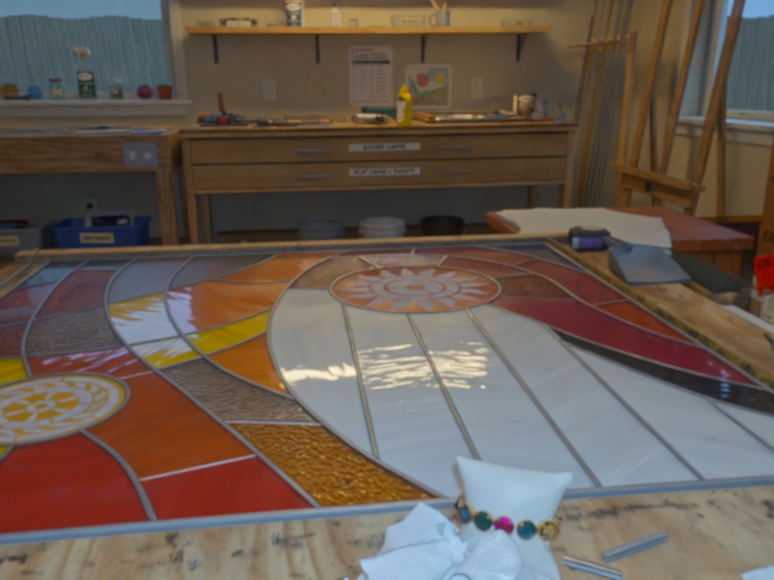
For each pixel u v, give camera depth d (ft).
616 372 2.852
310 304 3.750
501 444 2.300
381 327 3.392
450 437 2.348
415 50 13.507
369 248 4.932
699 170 9.973
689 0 11.659
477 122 12.169
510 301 3.767
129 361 3.013
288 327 3.405
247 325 3.439
